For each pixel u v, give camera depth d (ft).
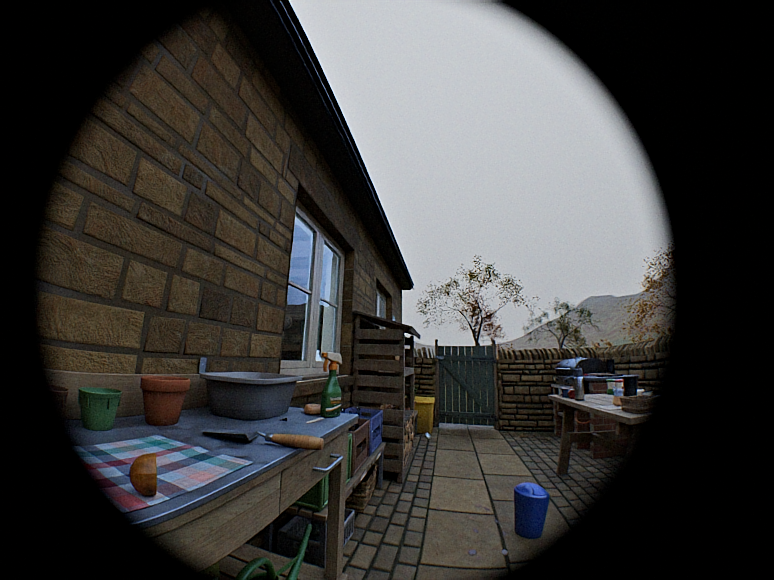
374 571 3.928
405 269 16.003
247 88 4.229
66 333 1.928
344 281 9.336
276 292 4.987
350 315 8.982
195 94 3.233
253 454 1.797
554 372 13.569
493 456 9.771
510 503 6.123
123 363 2.408
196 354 3.270
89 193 2.125
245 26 3.917
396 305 17.608
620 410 4.965
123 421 2.146
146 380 2.204
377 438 7.212
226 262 3.834
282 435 2.038
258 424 2.638
